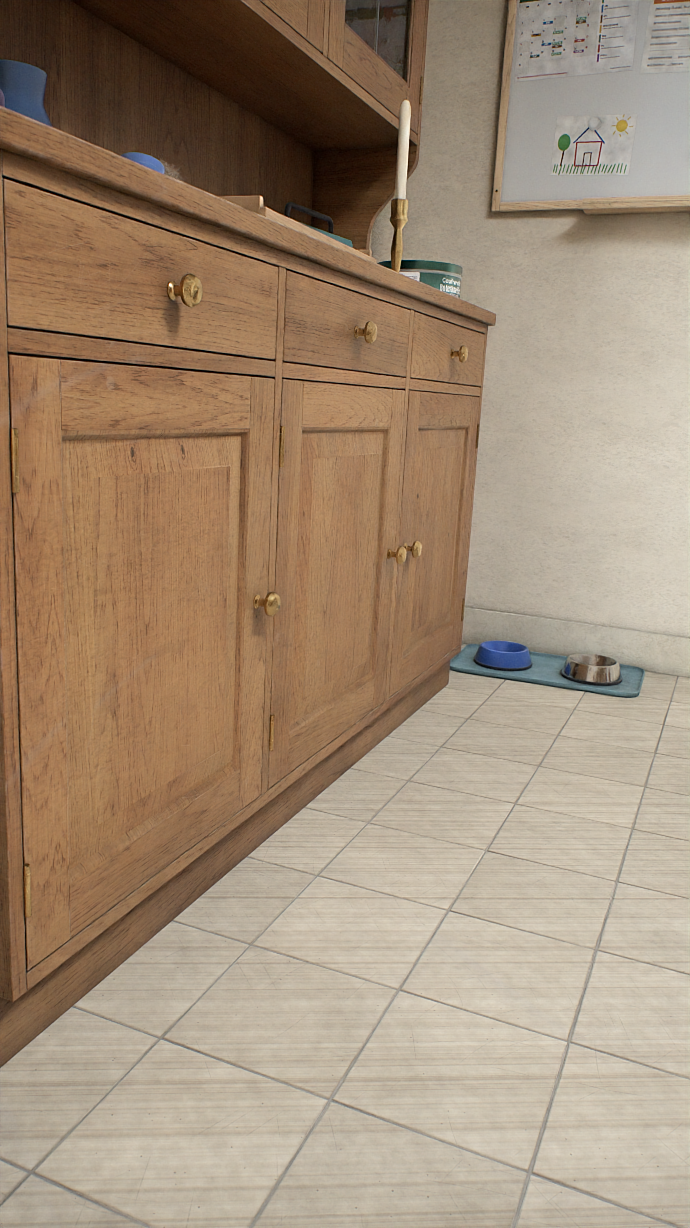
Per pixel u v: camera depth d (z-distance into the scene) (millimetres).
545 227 2470
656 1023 1084
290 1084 959
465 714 2137
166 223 977
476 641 2754
